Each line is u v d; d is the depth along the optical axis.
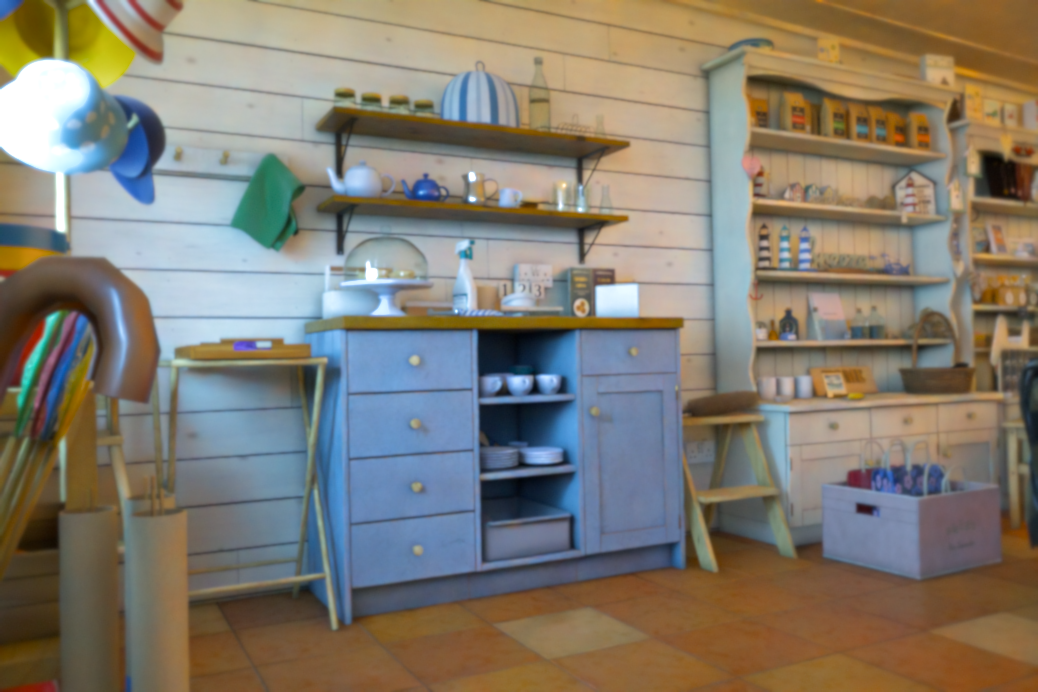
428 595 2.637
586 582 2.871
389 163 3.025
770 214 3.820
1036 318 4.721
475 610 2.577
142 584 0.852
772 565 3.049
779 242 3.850
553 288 3.323
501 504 3.153
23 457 0.907
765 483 3.274
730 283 3.591
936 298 4.150
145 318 0.368
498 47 3.236
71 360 0.828
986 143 4.232
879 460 3.516
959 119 4.379
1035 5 3.685
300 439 2.858
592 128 3.423
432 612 2.566
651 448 2.974
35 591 1.074
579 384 2.836
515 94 3.265
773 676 2.003
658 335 2.990
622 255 3.476
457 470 2.626
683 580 2.872
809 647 2.194
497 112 2.966
